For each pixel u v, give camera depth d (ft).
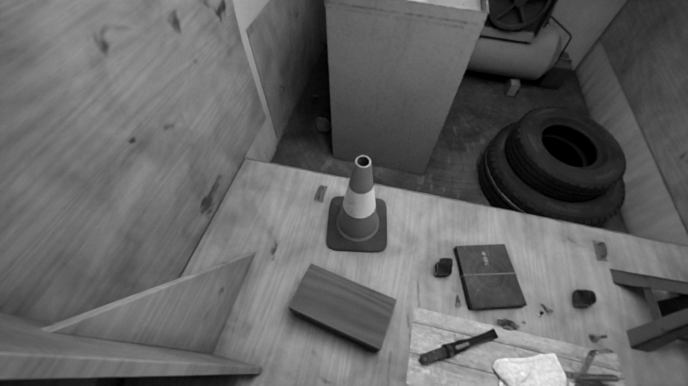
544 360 2.937
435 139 4.455
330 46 3.540
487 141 5.754
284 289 3.249
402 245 3.588
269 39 4.340
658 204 4.341
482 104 6.349
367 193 2.882
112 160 2.180
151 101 2.412
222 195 3.842
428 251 3.558
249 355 2.892
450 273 3.317
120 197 2.333
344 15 3.196
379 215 3.724
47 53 1.613
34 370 0.755
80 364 0.883
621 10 5.926
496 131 5.914
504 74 6.225
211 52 3.041
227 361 2.333
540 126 4.504
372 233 3.560
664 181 4.320
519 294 3.218
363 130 4.627
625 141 5.184
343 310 2.848
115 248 2.381
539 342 3.051
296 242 3.557
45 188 1.767
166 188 2.814
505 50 5.755
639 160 4.819
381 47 3.412
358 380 2.813
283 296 3.208
